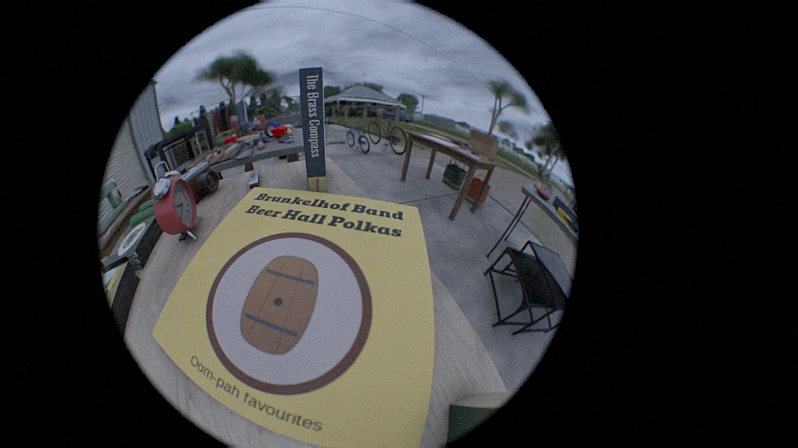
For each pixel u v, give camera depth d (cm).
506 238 120.6
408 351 10.7
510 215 162.1
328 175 39.5
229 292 14.3
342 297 14.7
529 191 56.7
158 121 168.1
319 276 16.3
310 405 7.6
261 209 24.1
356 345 11.5
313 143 23.4
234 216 23.0
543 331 39.4
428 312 13.1
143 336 7.7
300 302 14.2
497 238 125.4
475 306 77.5
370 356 10.7
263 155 64.7
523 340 45.3
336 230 20.9
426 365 9.5
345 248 18.9
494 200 193.7
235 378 8.3
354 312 13.6
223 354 9.6
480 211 164.2
